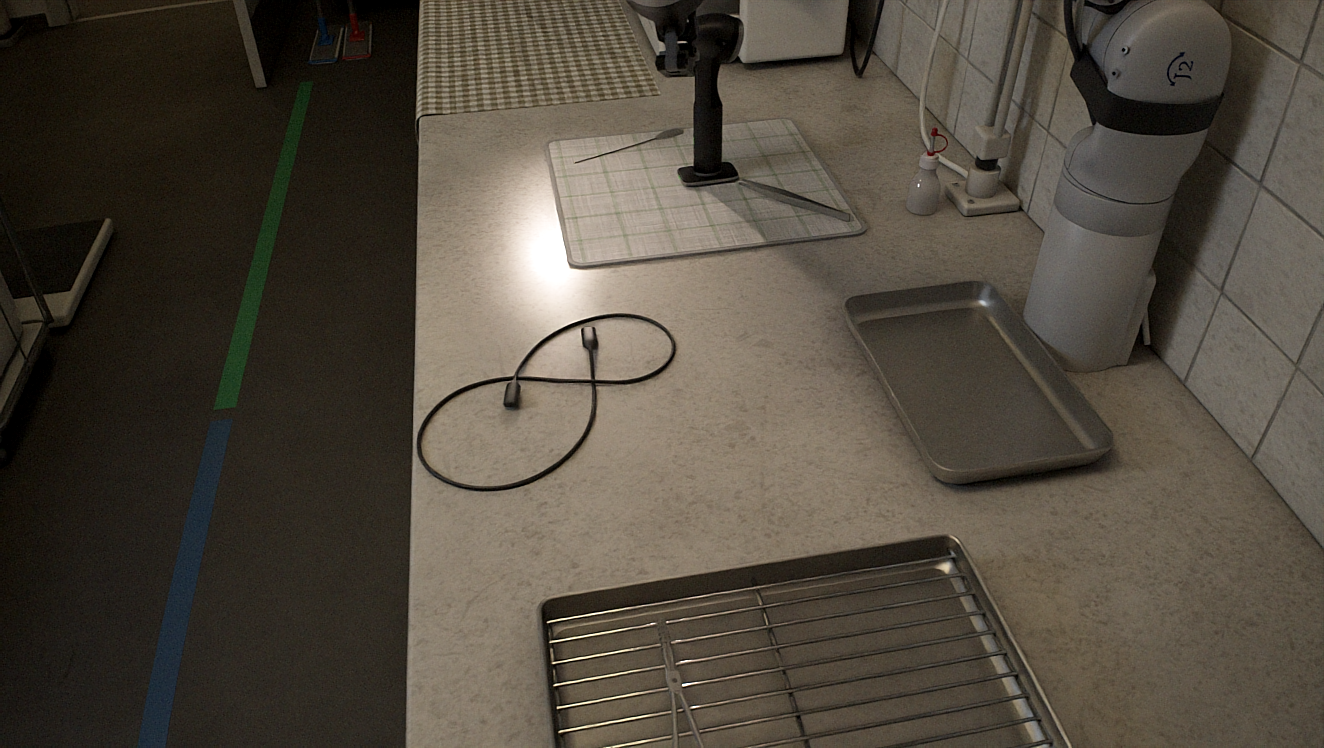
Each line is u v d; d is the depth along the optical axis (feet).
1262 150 2.351
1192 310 2.715
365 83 11.975
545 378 2.847
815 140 4.051
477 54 4.823
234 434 7.056
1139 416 2.701
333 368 7.632
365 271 8.702
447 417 2.738
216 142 10.789
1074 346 2.802
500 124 4.212
